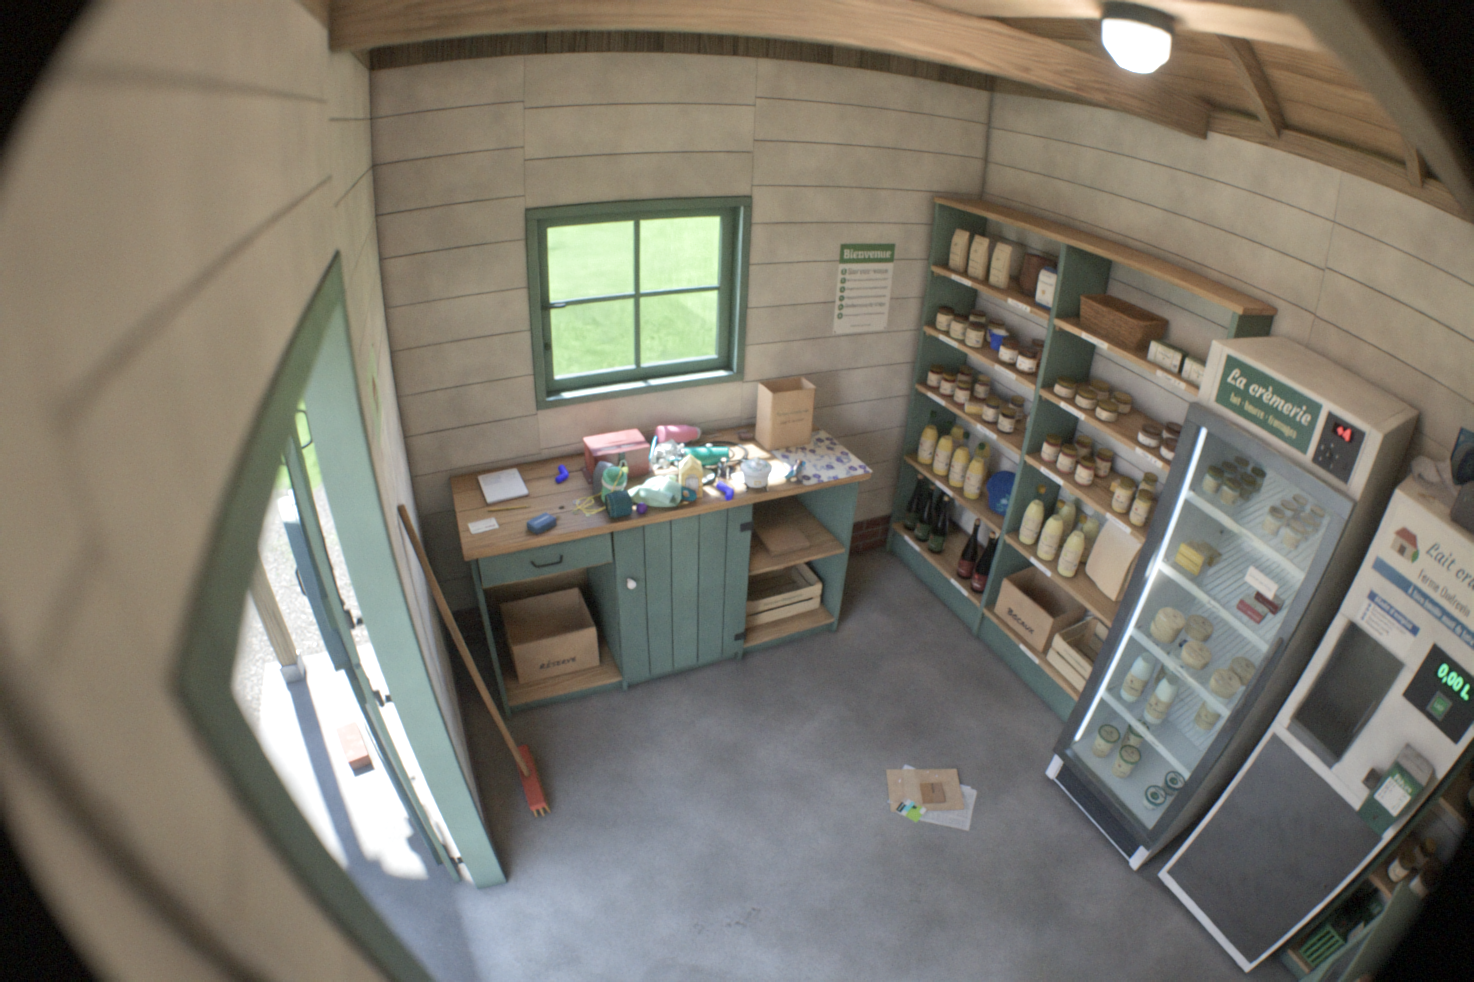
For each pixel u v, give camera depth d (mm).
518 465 2847
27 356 161
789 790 2582
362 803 2325
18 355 154
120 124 226
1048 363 2660
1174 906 1969
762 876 2242
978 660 3227
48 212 168
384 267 2258
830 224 2926
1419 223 1277
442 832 2279
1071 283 2510
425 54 1946
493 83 2104
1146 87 1744
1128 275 2497
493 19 1064
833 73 2580
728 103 2488
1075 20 2006
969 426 3633
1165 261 2294
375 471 1373
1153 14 882
